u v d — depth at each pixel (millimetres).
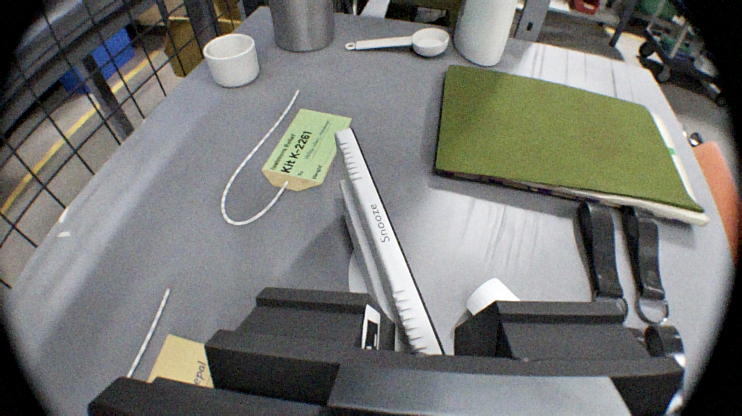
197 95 379
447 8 906
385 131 343
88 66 813
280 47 446
